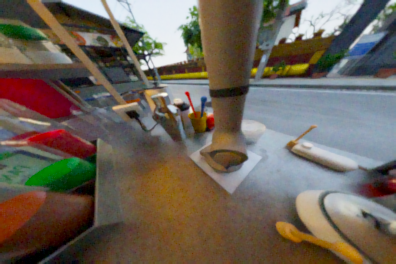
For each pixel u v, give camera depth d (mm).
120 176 246
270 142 308
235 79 85
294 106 2202
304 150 242
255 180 210
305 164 232
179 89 5993
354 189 180
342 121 1526
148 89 385
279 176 213
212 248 135
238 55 72
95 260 134
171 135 318
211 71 88
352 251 74
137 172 252
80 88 1868
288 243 133
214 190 199
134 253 136
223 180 205
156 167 261
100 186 184
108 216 153
